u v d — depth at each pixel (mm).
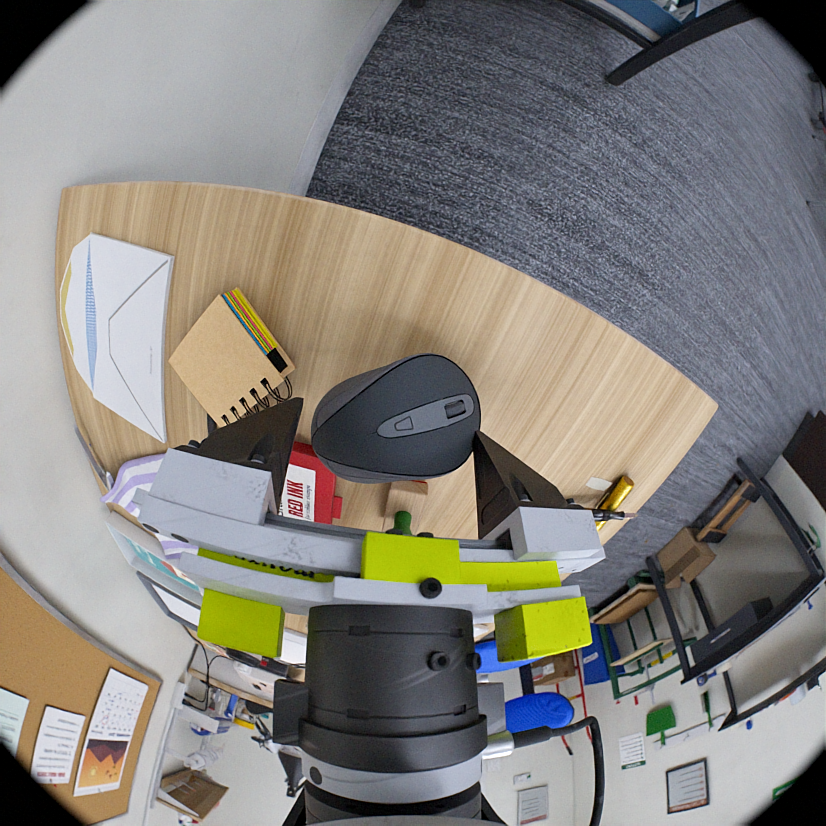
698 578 1461
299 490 255
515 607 94
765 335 788
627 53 360
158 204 149
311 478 246
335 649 72
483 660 1123
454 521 285
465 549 116
